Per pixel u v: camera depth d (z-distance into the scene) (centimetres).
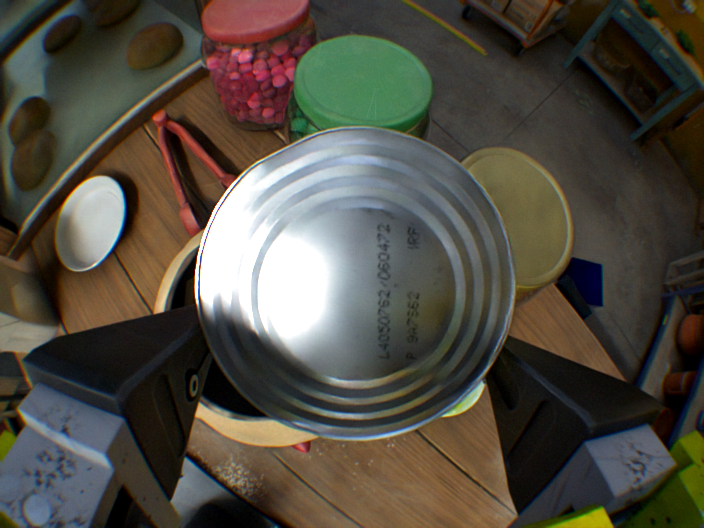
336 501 28.5
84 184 30.8
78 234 31.0
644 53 144.3
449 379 7.9
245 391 7.7
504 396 8.0
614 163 162.9
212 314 7.3
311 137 6.9
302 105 22.3
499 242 7.5
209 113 37.2
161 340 6.0
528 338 35.0
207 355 8.0
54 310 28.8
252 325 7.4
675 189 171.8
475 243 7.4
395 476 29.9
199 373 7.4
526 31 153.5
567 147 158.4
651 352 124.9
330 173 7.1
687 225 165.4
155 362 5.1
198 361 7.5
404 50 24.1
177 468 5.6
